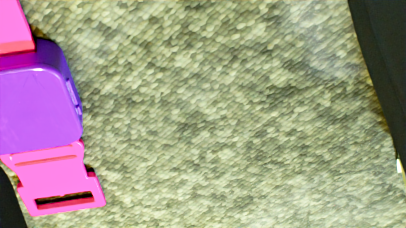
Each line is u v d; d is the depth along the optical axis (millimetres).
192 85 265
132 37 245
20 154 278
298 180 314
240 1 238
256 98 273
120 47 248
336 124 289
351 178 317
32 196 297
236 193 317
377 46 53
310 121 286
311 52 258
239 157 299
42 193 296
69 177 290
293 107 279
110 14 237
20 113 250
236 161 300
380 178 319
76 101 253
